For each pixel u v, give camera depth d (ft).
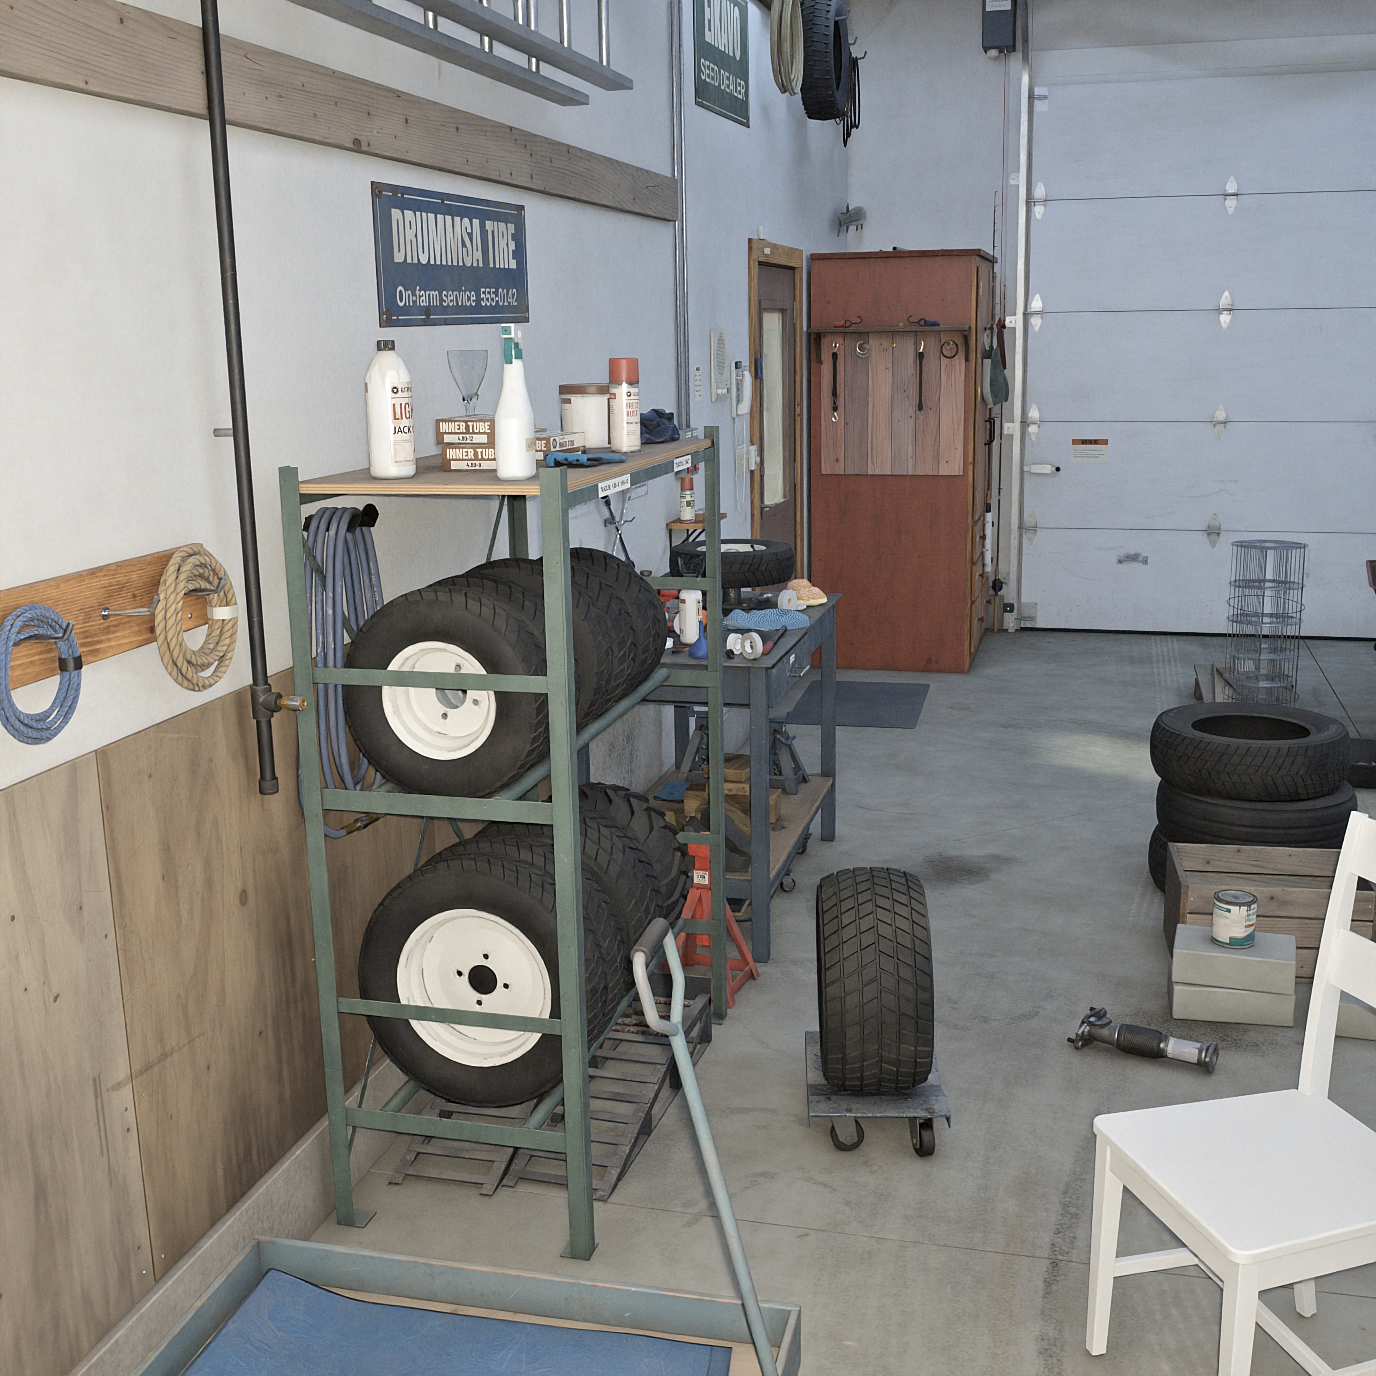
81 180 7.661
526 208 13.480
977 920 15.510
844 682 25.932
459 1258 9.982
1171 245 27.862
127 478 8.138
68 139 7.549
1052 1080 12.190
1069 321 28.599
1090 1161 10.992
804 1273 9.756
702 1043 12.919
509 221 13.085
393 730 9.635
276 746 9.678
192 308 8.648
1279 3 26.734
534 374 13.835
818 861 17.319
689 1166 11.044
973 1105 11.827
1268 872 14.831
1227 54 27.088
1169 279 27.996
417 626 9.369
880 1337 9.114
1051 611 29.841
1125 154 27.726
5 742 7.301
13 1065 7.392
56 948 7.676
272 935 9.718
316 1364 7.383
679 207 18.173
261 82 9.002
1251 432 28.204
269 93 9.092
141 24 7.866
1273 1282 7.481
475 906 10.109
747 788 16.145
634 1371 7.291
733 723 21.553
